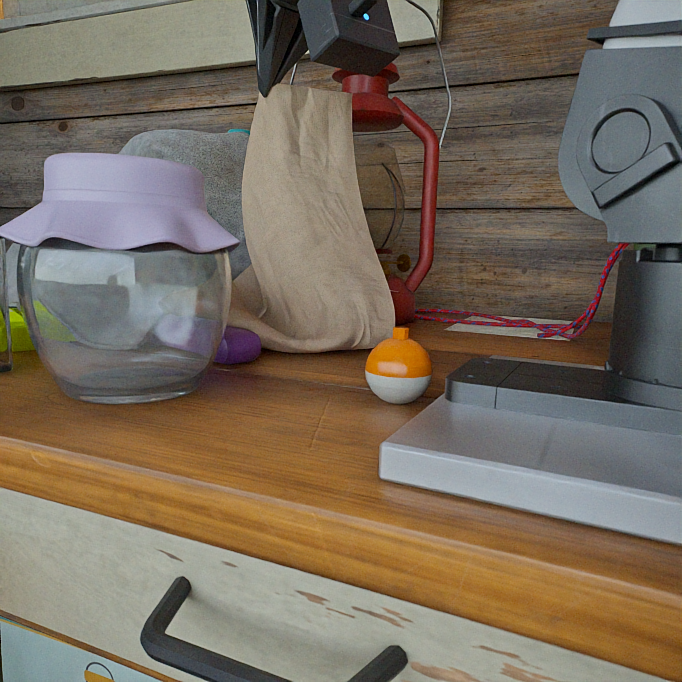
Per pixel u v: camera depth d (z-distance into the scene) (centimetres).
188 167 30.0
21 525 32.3
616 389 24.5
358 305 46.5
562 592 15.9
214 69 92.7
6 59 107.5
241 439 25.1
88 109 104.2
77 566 30.9
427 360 30.8
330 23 39.6
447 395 26.8
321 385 35.3
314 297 47.6
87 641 31.3
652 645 15.2
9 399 30.4
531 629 16.4
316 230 49.7
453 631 22.4
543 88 73.8
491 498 19.2
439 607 17.5
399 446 20.5
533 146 74.9
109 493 22.7
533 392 24.8
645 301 23.5
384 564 18.1
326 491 20.0
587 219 73.8
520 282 77.8
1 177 116.1
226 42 88.3
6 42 106.9
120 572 29.6
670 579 15.4
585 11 70.5
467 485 19.5
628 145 22.7
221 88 92.5
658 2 22.2
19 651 66.8
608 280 73.4
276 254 50.0
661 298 22.9
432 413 24.6
